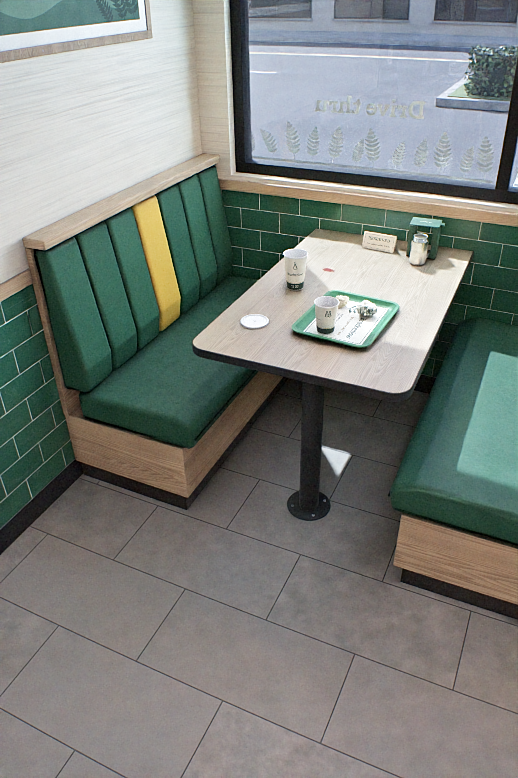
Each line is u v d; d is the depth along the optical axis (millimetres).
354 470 2568
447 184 2526
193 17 2555
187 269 2704
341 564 2160
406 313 2107
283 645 1900
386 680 1795
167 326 2660
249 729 1683
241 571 2144
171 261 2596
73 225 2044
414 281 2323
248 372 2445
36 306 2110
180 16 2474
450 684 1778
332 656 1865
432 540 1895
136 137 2406
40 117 1936
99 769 1596
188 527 2320
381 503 2405
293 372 1820
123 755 1627
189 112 2702
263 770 1590
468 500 1768
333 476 2540
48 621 1983
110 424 2273
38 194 2008
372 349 1911
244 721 1702
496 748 1618
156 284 2518
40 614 2005
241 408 2588
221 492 2474
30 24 1803
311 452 2209
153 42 2359
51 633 1945
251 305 2177
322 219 2783
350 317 2081
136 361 2446
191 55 2612
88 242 2141
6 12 1715
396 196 2593
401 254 2546
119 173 2363
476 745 1627
